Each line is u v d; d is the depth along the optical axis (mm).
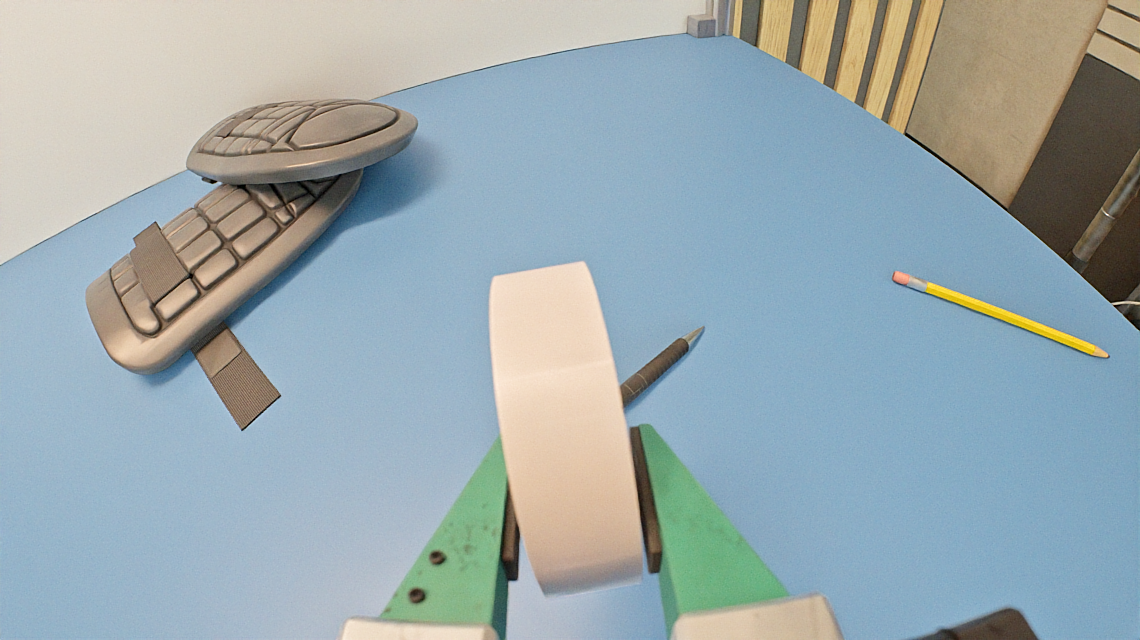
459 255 325
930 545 176
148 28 365
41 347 311
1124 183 458
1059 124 1063
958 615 153
